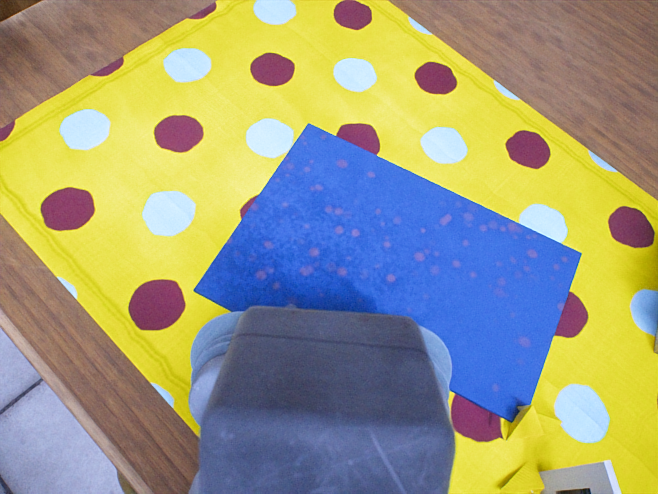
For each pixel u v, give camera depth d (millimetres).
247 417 67
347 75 304
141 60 296
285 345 84
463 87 308
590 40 334
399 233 262
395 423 67
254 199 266
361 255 255
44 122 274
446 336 242
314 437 66
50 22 304
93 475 957
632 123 309
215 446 66
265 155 277
